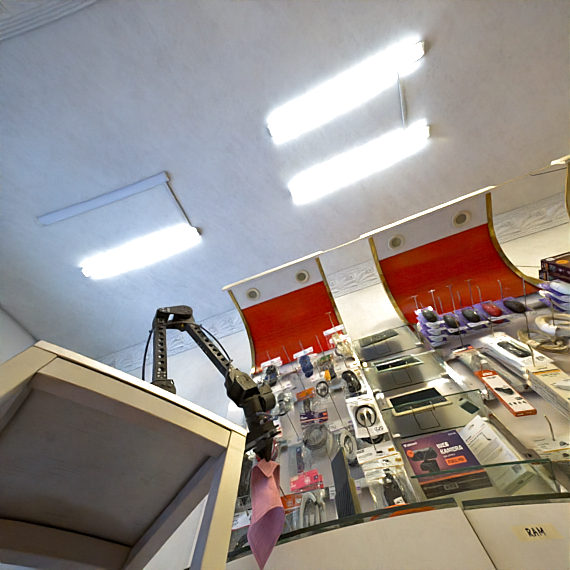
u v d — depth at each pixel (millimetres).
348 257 2590
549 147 2276
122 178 2309
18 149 2248
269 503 672
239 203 2382
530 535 586
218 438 534
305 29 1965
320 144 2211
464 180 2342
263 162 2257
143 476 604
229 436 553
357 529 653
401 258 1965
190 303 2771
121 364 2941
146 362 2857
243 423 1557
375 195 2370
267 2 1921
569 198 1835
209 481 562
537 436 1082
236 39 1980
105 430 553
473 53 2043
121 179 2312
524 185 2373
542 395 1138
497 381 1110
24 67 2068
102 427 549
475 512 627
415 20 1969
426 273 1957
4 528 612
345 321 2148
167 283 2680
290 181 2314
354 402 1226
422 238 1908
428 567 579
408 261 1968
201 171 2282
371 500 1063
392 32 1983
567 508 604
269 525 669
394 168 2291
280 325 2106
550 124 2219
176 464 596
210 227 2463
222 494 468
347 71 2047
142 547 626
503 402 1055
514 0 1966
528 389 1206
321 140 2201
